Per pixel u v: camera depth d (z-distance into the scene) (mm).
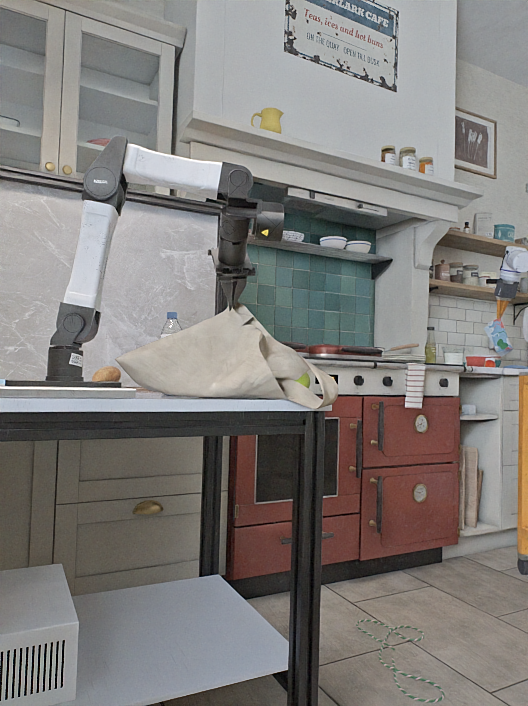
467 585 2148
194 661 1091
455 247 3248
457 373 2379
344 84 2334
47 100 1879
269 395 1021
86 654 1106
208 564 1558
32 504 1579
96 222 963
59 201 1451
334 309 2832
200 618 1284
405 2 2514
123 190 1031
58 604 1026
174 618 1280
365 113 2386
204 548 1558
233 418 999
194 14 2034
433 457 2279
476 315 3343
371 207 2392
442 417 2304
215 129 1926
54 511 1626
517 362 3516
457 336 3260
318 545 1075
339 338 2844
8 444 1560
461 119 3321
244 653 1128
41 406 841
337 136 2310
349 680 1447
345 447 2063
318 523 1077
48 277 1434
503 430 2558
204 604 1362
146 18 2012
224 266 1046
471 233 3351
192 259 1618
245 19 2111
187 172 988
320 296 2792
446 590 2090
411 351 2695
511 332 3494
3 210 1388
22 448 1577
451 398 2338
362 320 2919
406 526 2194
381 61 2431
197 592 1436
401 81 2491
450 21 2653
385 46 2445
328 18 2297
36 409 838
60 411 854
